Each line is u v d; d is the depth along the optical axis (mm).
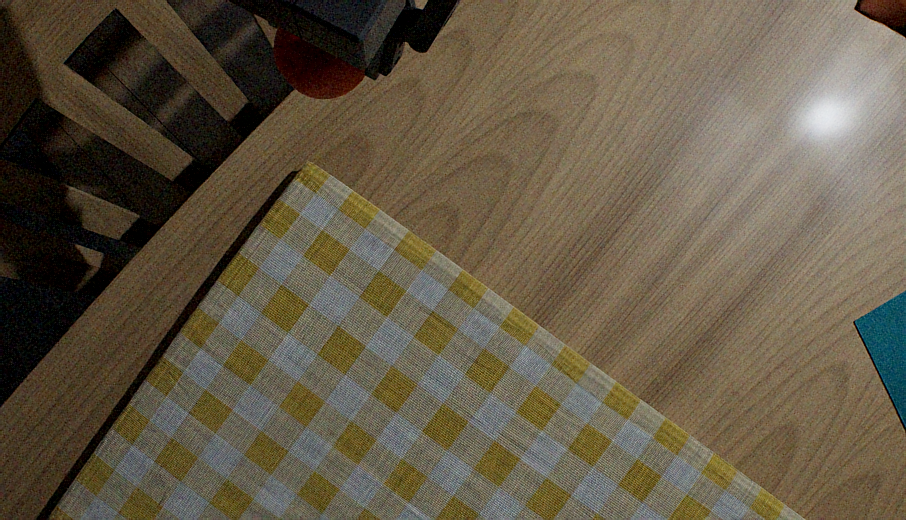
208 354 500
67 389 517
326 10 195
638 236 525
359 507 497
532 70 539
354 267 508
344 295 507
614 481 494
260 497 497
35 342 1268
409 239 511
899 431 509
